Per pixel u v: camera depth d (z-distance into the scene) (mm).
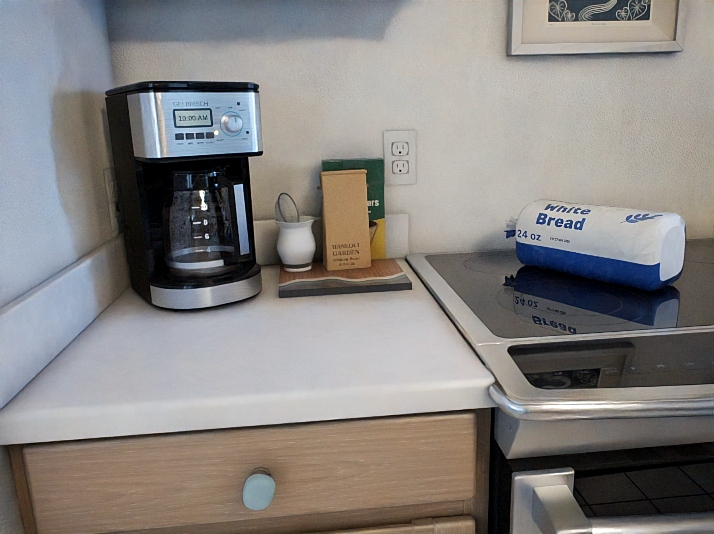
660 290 959
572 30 1202
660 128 1290
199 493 701
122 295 1066
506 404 643
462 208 1288
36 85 813
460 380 683
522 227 1107
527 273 1086
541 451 695
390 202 1269
